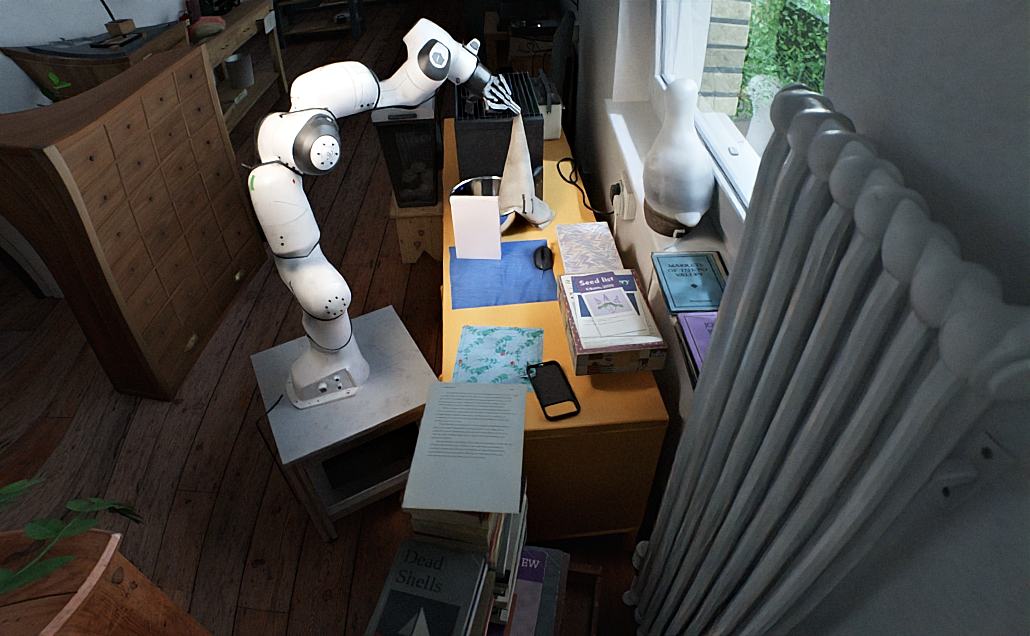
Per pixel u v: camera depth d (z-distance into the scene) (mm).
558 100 2083
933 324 323
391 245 2757
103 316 1765
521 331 1386
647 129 1809
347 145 3609
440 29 1361
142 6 3055
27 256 2356
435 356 2192
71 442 1861
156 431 1927
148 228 1848
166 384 2000
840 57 564
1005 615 384
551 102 2079
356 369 1491
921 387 329
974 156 379
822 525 529
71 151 1406
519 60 2853
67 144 1386
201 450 1872
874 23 482
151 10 3140
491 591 745
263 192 1111
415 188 2580
